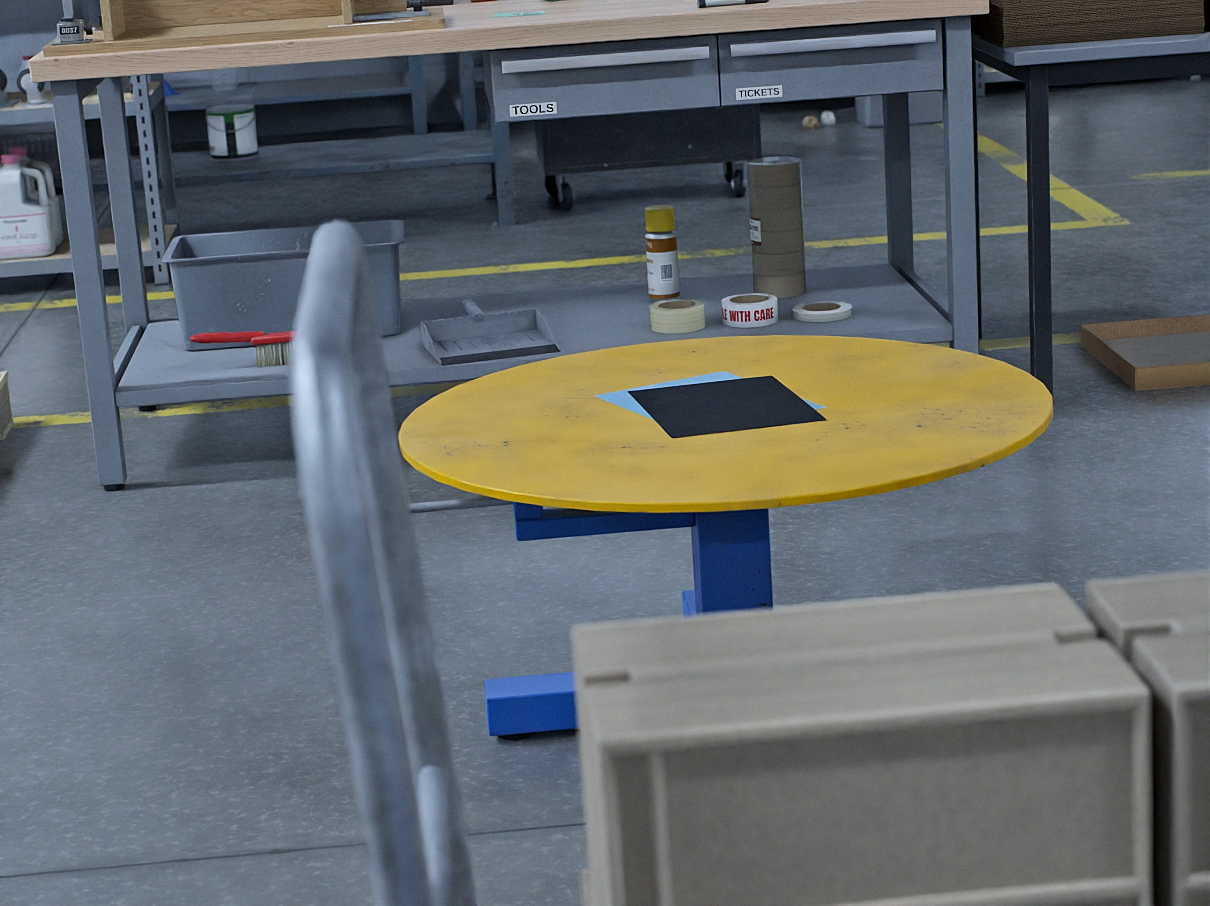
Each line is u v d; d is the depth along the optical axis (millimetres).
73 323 6509
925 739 1432
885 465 3076
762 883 1447
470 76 9242
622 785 1424
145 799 3351
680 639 1568
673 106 4768
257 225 7826
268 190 8514
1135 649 1512
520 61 4689
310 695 3698
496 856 3100
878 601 1616
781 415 3341
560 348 4953
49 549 4520
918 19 4763
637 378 3604
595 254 6983
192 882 3083
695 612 3739
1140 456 4654
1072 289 6127
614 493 3033
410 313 5379
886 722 1422
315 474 1311
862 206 7460
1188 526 4221
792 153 8569
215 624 4047
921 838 1449
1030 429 3196
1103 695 1431
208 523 4618
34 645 4002
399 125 9944
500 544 4373
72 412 5542
